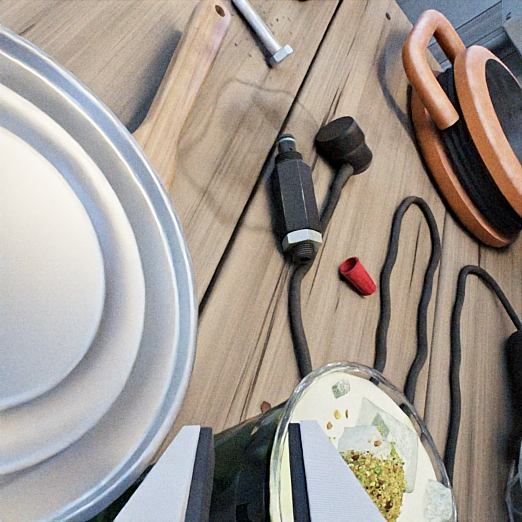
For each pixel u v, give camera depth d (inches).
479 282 26.12
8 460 4.09
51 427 4.38
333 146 19.53
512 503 21.39
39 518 4.09
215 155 16.18
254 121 18.04
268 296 15.77
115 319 5.12
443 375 21.02
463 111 24.84
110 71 14.45
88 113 5.73
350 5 26.45
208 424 12.92
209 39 14.97
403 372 19.19
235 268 15.24
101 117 5.73
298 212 16.50
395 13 30.23
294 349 15.78
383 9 29.21
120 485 4.42
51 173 5.19
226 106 17.30
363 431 8.08
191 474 3.65
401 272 21.37
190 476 3.61
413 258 22.41
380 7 29.01
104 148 5.74
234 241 15.71
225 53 18.19
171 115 13.13
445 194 25.80
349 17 25.92
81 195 5.34
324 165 20.13
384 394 9.33
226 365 13.88
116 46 14.90
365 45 26.11
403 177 24.23
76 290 4.95
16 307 4.53
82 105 5.69
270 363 14.95
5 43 5.26
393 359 19.03
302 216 16.44
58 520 4.04
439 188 25.88
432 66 31.47
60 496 4.25
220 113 16.98
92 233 5.25
